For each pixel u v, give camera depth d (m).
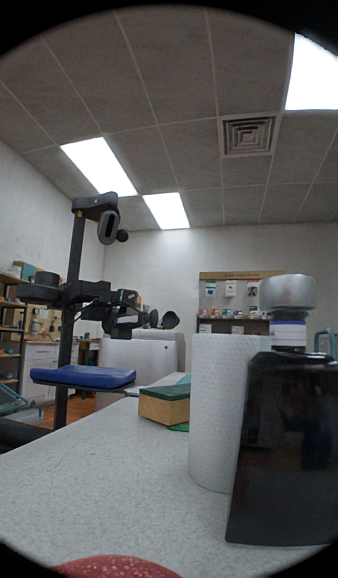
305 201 3.696
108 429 0.363
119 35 1.584
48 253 3.536
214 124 2.442
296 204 3.802
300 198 3.631
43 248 3.432
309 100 2.027
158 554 0.134
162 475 0.238
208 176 3.295
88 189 3.697
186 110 2.292
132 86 2.050
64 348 0.893
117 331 0.644
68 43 1.617
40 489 0.194
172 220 4.559
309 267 4.208
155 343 2.222
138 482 0.223
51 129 2.540
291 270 4.270
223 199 3.814
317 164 2.872
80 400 3.498
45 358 2.946
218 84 1.993
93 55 1.748
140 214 4.404
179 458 0.279
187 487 0.217
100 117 2.398
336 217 4.065
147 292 4.804
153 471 0.246
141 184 3.541
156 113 2.343
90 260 4.652
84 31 1.524
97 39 1.608
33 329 3.005
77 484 0.210
